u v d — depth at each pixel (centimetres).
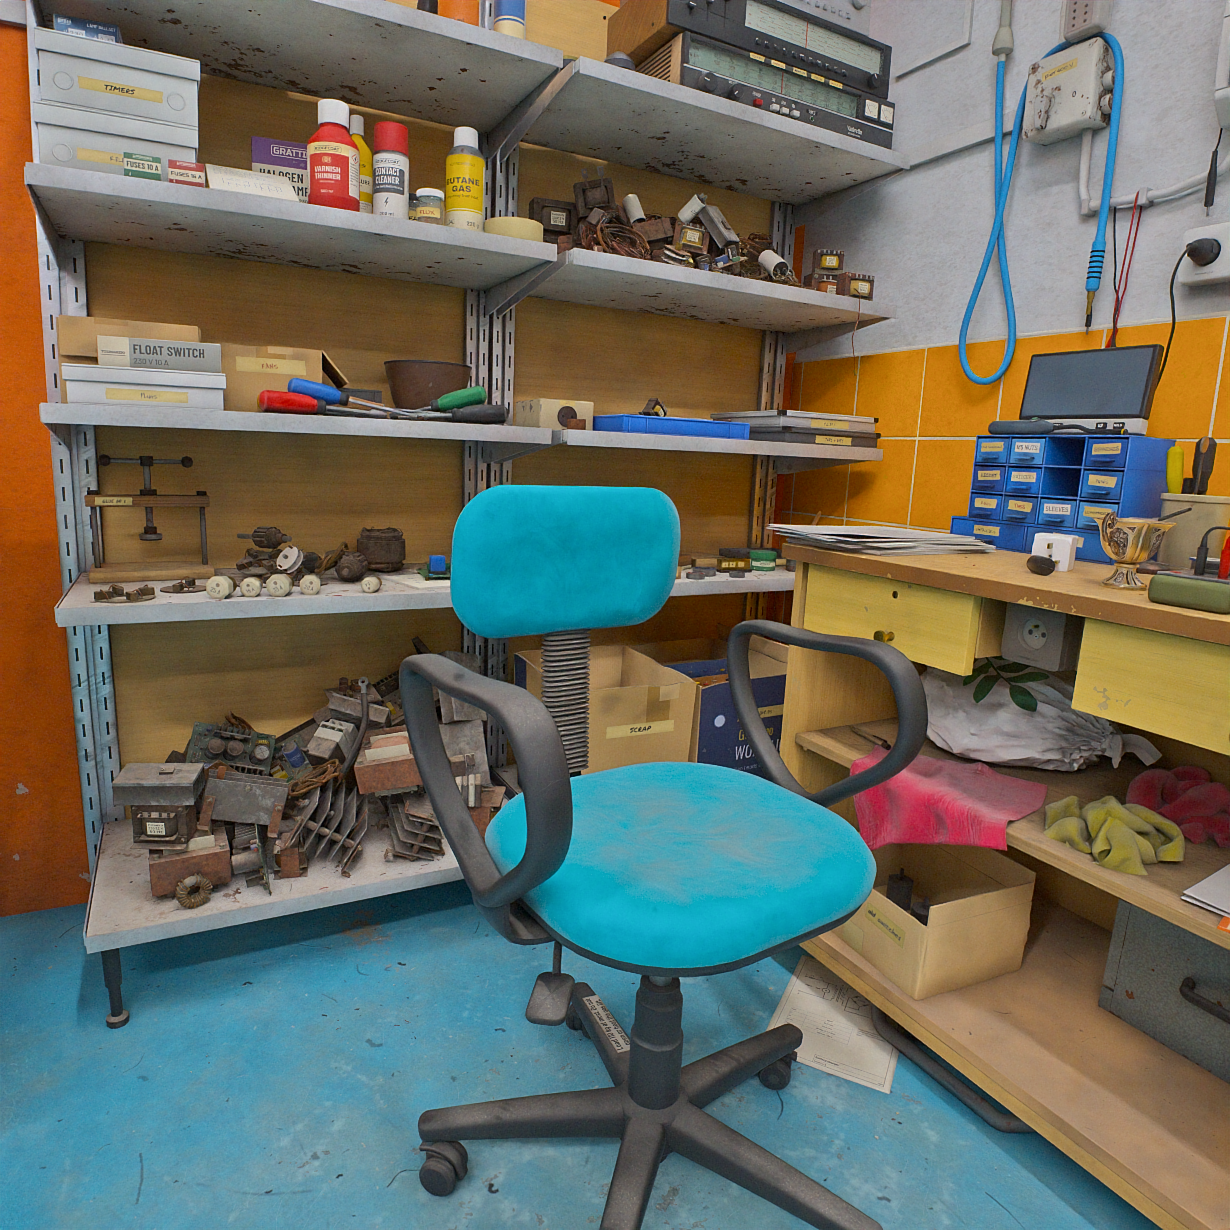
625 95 146.4
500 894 76.8
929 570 113.1
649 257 154.4
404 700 91.8
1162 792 113.6
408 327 169.1
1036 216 156.7
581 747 115.8
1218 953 108.1
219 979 141.9
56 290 138.3
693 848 90.1
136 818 128.4
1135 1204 93.0
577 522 105.5
